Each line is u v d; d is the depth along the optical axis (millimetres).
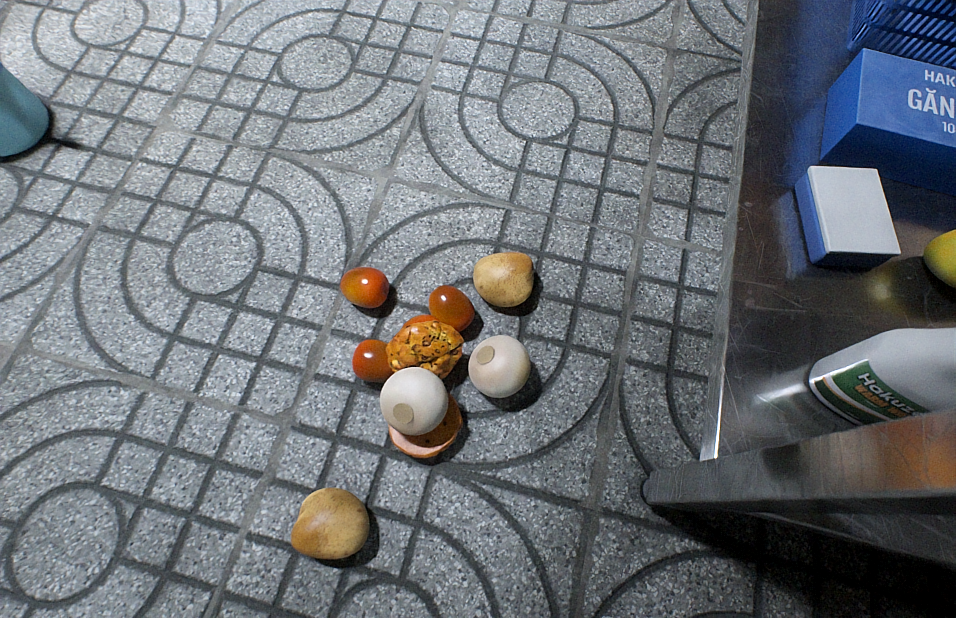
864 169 480
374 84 808
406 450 571
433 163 751
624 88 807
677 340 651
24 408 615
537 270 687
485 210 722
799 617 537
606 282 681
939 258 442
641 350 645
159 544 560
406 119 782
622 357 642
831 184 473
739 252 481
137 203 724
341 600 541
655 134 773
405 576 550
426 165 750
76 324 655
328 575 550
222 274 683
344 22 858
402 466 592
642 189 736
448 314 608
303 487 583
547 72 819
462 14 867
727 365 440
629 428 609
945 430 204
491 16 865
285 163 750
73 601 540
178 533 564
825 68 568
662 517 572
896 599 543
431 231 709
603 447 601
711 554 559
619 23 860
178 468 590
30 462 592
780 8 603
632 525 569
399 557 556
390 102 794
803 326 454
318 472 589
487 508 575
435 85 807
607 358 641
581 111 789
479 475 588
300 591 544
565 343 648
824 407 427
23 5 870
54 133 769
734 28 857
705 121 783
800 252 482
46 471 588
